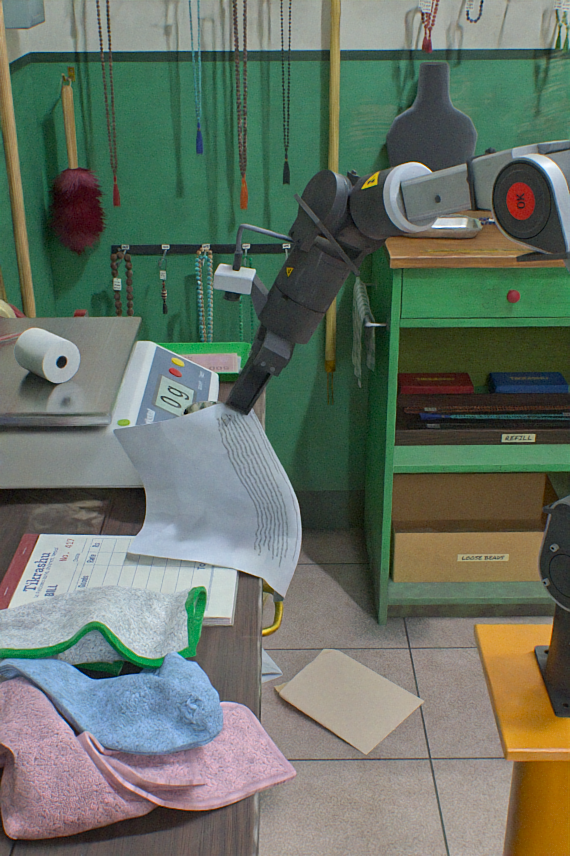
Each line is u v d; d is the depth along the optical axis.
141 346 1.358
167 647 0.894
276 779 0.789
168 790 0.757
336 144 2.333
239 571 1.040
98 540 1.074
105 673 0.901
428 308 2.094
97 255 2.483
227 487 1.096
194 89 2.244
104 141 2.372
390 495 2.269
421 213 0.889
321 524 2.795
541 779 0.907
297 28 2.275
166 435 1.083
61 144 2.375
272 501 1.086
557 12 2.211
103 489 1.191
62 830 0.730
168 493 1.133
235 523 1.101
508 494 2.662
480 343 2.572
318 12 2.262
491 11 2.263
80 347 1.278
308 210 0.974
